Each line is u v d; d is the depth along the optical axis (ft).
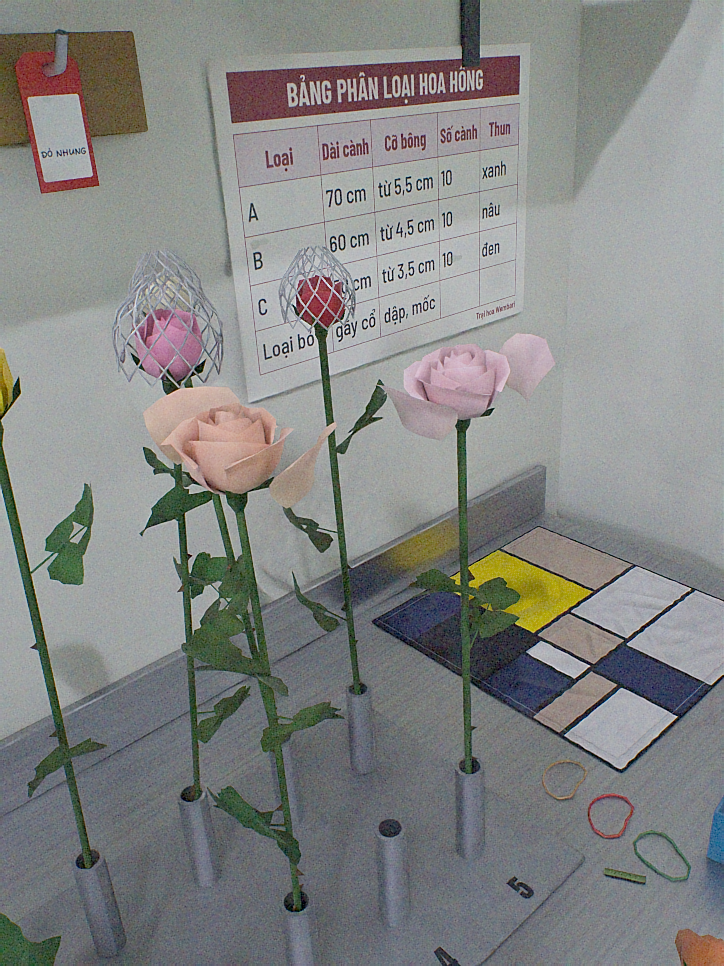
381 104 2.713
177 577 2.738
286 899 1.851
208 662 1.365
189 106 2.303
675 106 3.093
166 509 1.554
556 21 3.163
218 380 2.623
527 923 2.097
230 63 2.329
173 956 2.050
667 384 3.489
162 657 2.774
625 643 3.062
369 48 2.640
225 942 2.075
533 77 3.168
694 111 3.048
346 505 3.164
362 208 2.784
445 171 2.985
